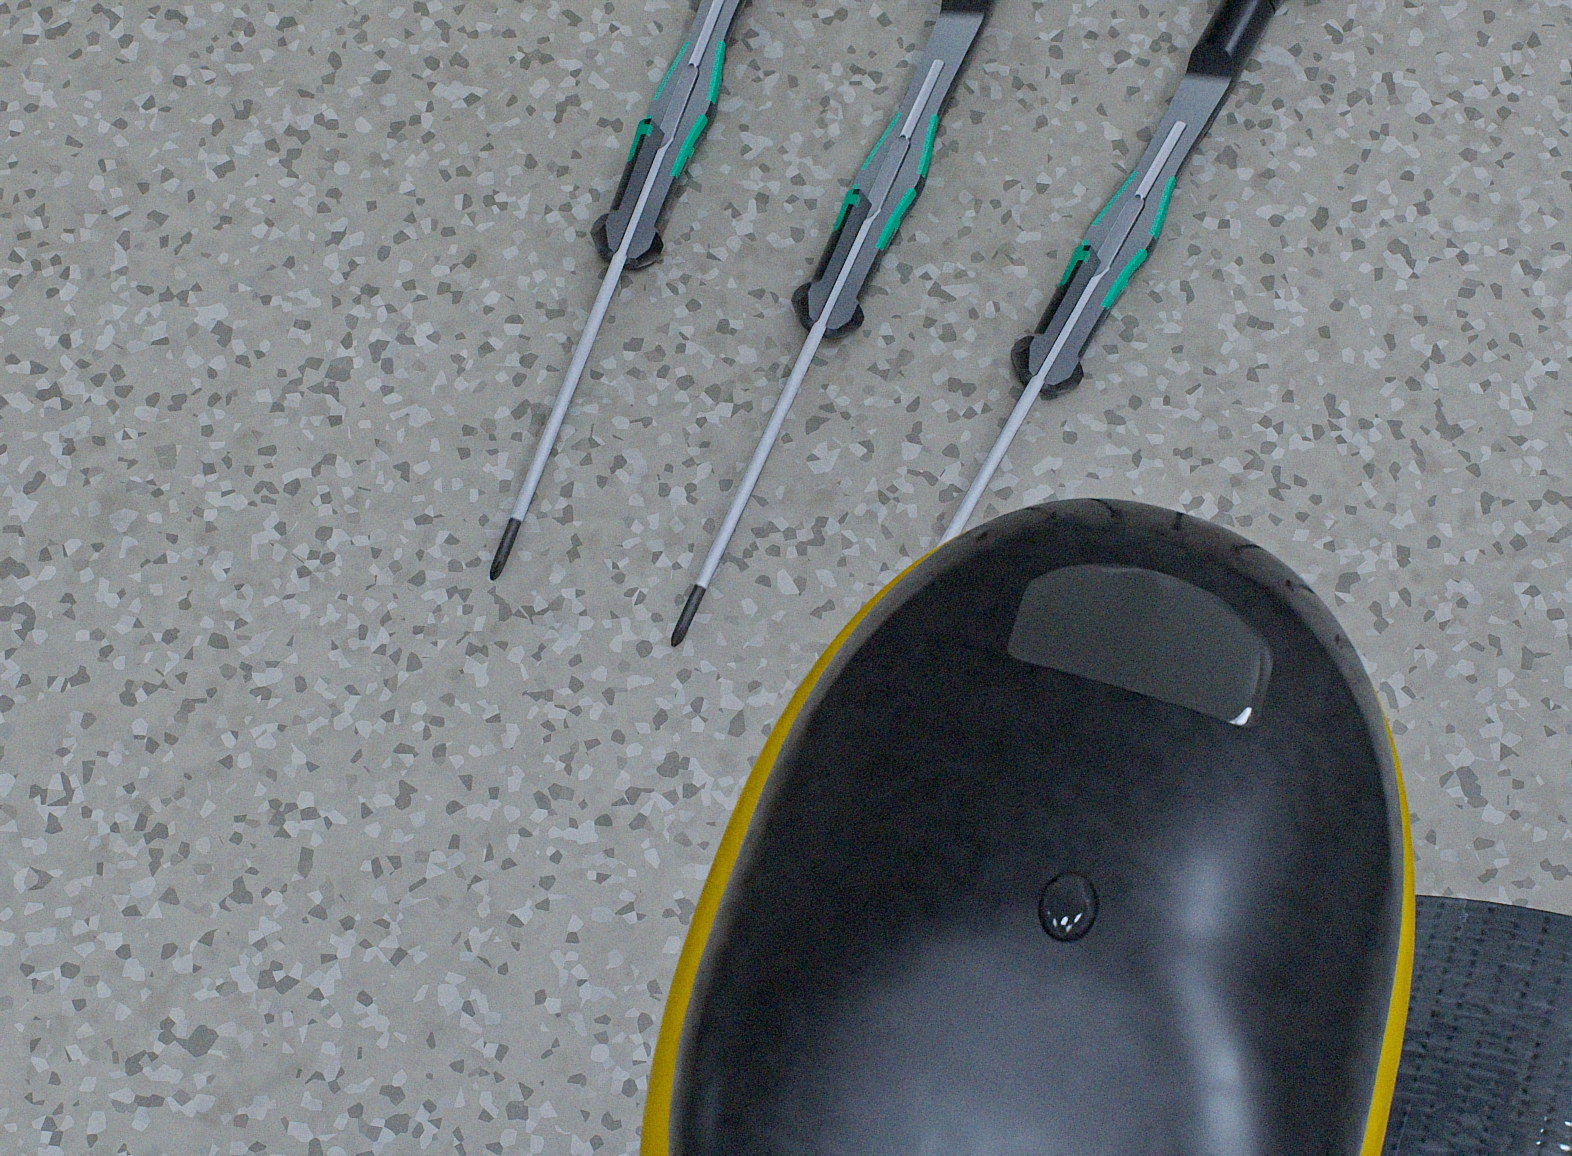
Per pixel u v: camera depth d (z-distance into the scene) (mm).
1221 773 282
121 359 495
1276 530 484
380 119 512
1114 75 516
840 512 485
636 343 496
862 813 281
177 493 485
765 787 294
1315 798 284
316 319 498
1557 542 483
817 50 518
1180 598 293
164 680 473
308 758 468
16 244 503
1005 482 487
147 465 487
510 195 507
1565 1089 356
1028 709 284
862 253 495
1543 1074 357
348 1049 451
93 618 477
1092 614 291
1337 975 278
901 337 497
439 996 454
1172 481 487
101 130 511
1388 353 496
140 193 506
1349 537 483
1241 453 489
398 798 466
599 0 521
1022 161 510
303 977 455
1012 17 520
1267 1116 267
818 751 289
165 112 512
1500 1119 357
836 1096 266
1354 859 283
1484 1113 358
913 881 275
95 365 494
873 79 516
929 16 521
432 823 464
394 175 508
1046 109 514
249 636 476
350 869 461
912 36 519
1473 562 482
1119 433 490
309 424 490
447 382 493
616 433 490
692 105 505
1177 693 286
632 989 454
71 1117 447
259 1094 448
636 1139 446
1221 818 279
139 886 460
